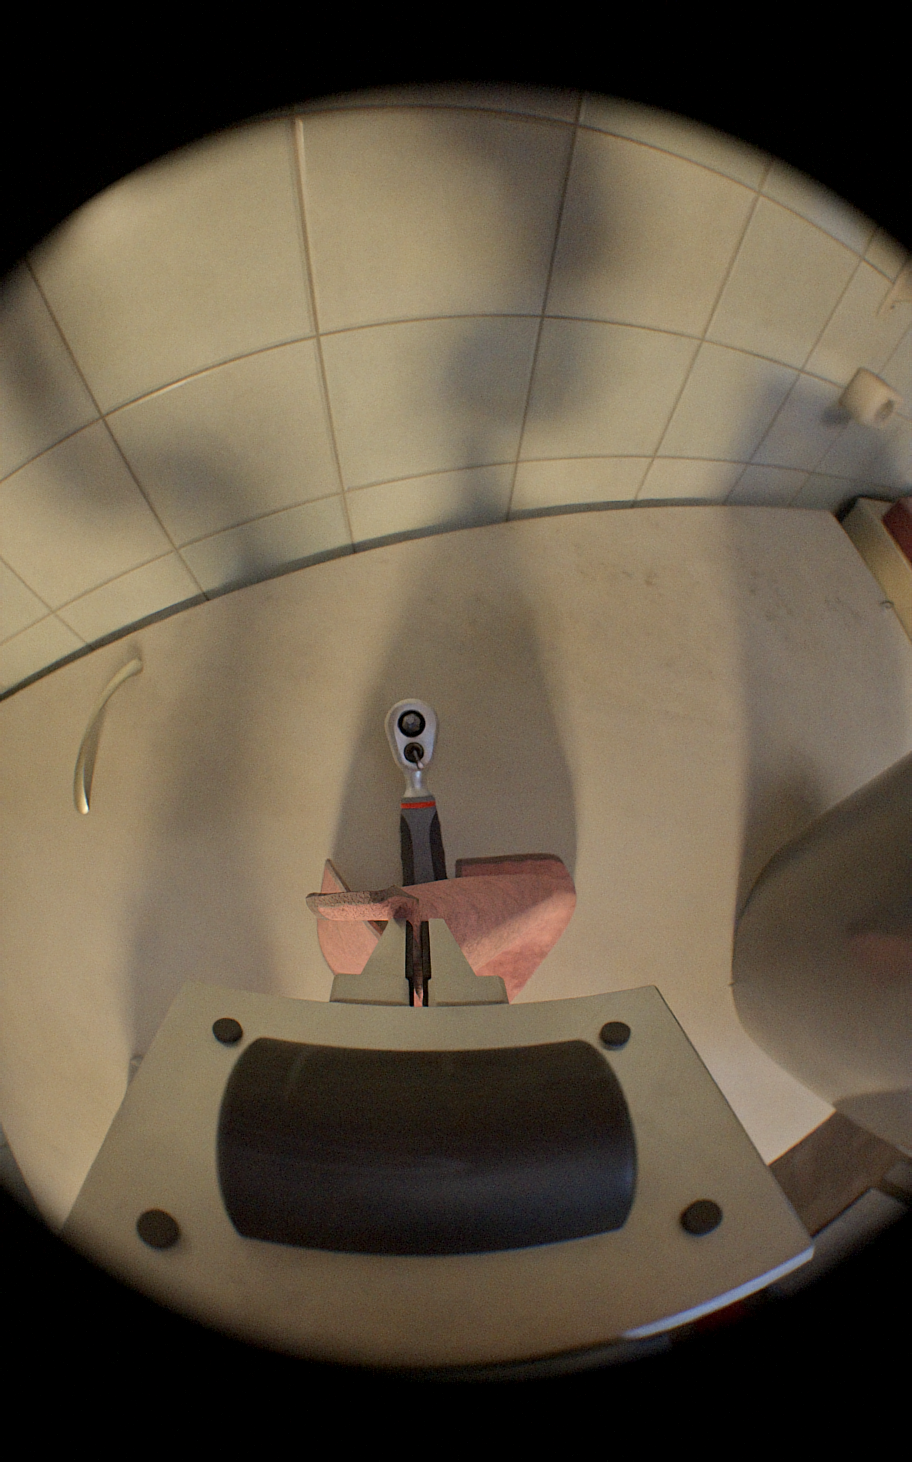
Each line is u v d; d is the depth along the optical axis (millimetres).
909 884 120
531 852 316
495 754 338
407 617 371
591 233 155
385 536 413
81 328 114
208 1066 55
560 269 184
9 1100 176
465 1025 77
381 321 204
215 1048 60
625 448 373
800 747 355
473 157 100
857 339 214
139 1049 235
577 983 285
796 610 411
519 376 275
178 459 243
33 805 292
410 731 279
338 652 358
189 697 338
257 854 303
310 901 136
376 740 336
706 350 257
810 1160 770
